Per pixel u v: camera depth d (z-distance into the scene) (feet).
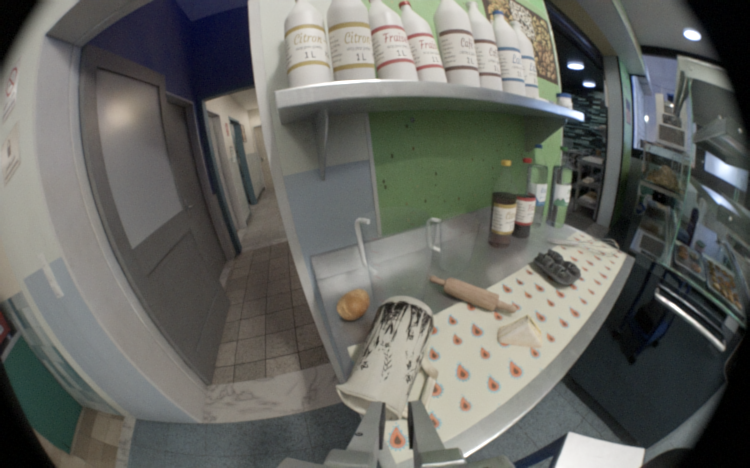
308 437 2.725
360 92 1.001
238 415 3.004
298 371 4.074
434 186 2.351
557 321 1.194
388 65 1.297
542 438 1.801
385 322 1.166
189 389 2.884
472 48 1.386
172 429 2.300
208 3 4.927
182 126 6.159
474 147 2.344
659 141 2.371
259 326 5.367
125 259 2.293
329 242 2.198
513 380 0.942
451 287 1.678
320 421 3.025
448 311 1.587
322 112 1.207
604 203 6.680
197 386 3.187
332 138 1.857
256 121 20.195
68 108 0.920
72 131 1.113
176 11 3.621
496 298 1.431
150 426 2.134
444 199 2.455
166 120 3.861
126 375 1.826
